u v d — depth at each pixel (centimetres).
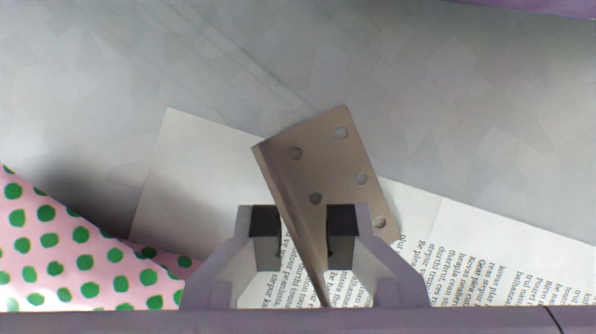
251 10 15.6
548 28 16.2
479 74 16.2
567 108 16.5
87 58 15.6
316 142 15.9
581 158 16.7
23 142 15.8
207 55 15.7
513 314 9.4
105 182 16.1
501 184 16.7
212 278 11.2
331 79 16.0
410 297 10.6
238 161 16.1
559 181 16.8
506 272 17.0
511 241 16.9
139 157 16.0
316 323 9.3
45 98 15.7
